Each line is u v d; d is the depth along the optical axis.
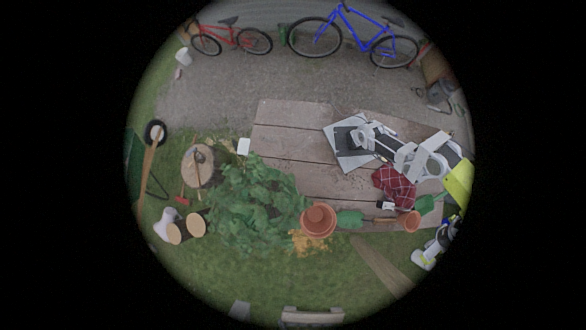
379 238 1.283
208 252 1.263
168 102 1.610
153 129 1.270
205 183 1.071
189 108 1.574
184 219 1.153
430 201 0.495
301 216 0.415
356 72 1.632
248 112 1.539
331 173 0.563
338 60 1.667
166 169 1.433
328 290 1.183
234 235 0.224
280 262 1.257
